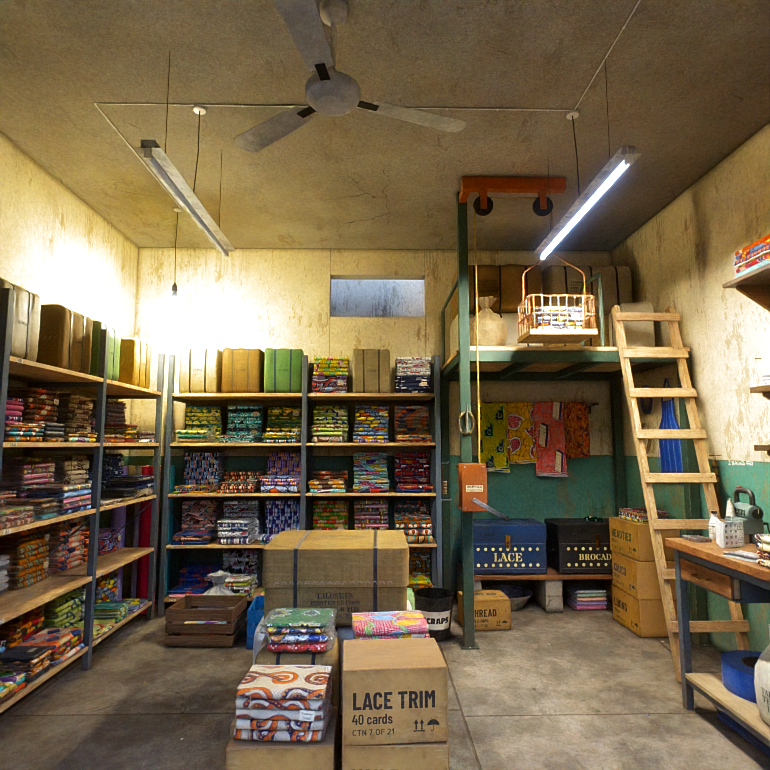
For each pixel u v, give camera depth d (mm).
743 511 2768
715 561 2479
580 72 2677
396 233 4724
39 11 2295
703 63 2614
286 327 5015
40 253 3572
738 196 3359
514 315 4524
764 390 2896
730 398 3432
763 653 2350
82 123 3097
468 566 3652
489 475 4912
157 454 4312
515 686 3028
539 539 4379
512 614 4302
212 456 4720
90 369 3510
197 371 4538
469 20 2347
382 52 2538
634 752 2378
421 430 4696
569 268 4569
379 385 4565
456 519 4863
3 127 3136
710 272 3639
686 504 3778
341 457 4898
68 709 2769
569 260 5150
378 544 2530
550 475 4828
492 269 4539
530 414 4870
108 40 2461
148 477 4152
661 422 4184
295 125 2427
